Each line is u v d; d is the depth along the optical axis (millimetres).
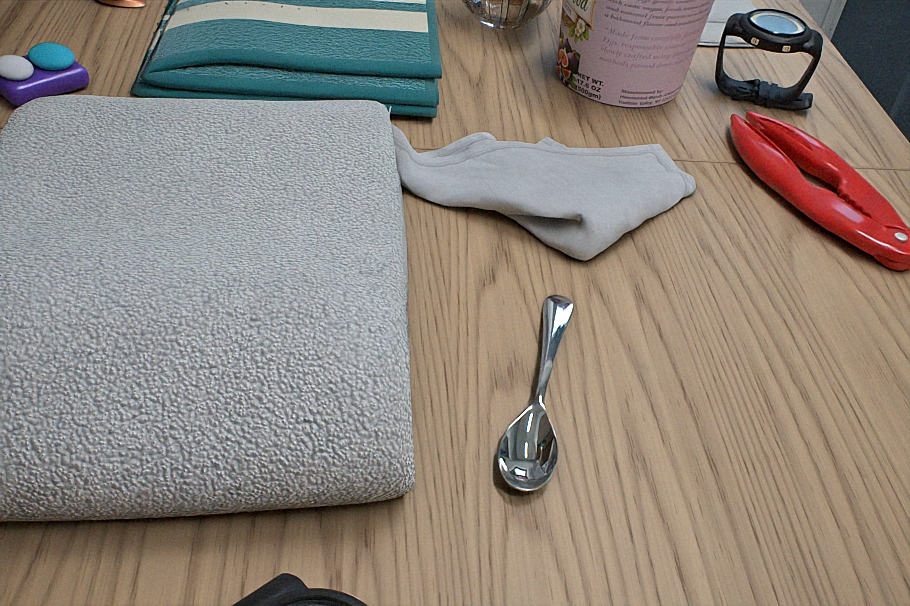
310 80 601
